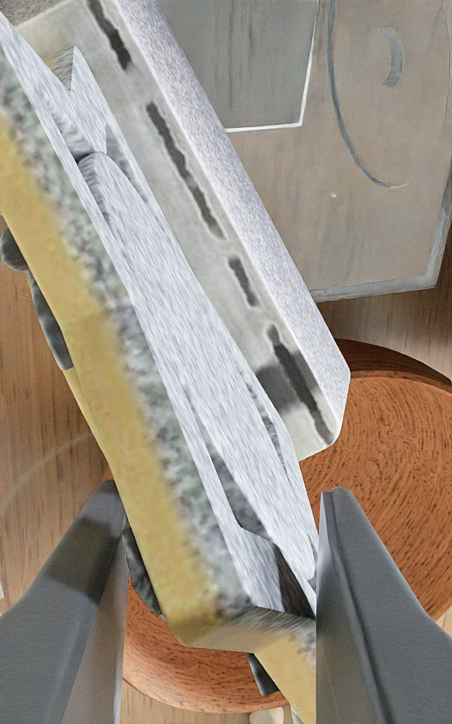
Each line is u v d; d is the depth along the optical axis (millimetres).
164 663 454
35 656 127
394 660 128
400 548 478
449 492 464
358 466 476
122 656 160
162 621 462
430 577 471
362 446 472
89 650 132
